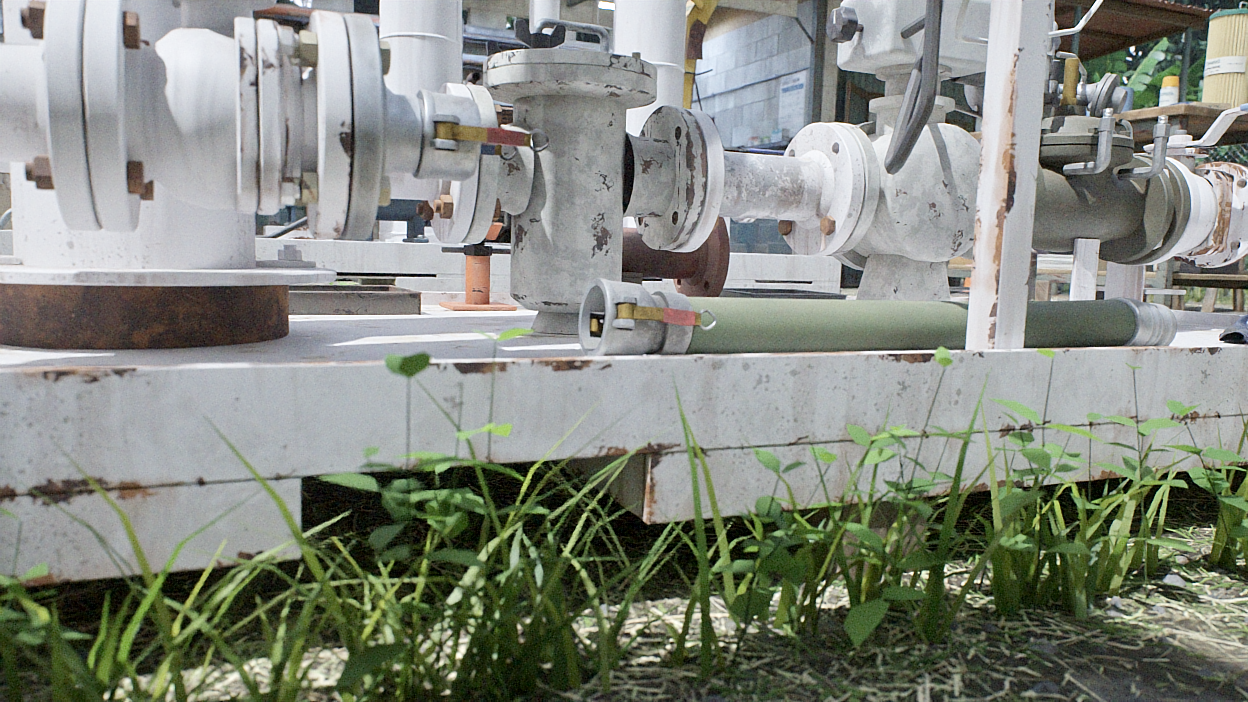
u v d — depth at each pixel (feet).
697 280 5.390
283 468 2.093
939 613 2.576
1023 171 2.941
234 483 2.057
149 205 2.926
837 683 2.134
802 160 4.224
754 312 3.038
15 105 2.184
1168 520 3.595
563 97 3.596
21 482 1.712
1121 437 3.198
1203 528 3.500
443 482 3.818
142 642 2.232
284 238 7.224
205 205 2.459
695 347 2.963
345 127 2.328
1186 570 2.979
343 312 4.419
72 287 2.788
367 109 2.343
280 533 2.109
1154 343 3.834
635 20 9.207
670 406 2.473
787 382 2.614
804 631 2.396
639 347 2.863
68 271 2.627
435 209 3.463
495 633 1.913
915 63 3.544
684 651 2.182
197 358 2.690
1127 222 4.975
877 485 2.790
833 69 26.762
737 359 2.540
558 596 2.090
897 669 2.191
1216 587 2.831
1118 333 3.714
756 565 2.167
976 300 3.047
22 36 2.856
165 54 2.282
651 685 2.095
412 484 1.829
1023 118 2.915
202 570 2.684
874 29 4.309
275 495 1.802
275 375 2.063
